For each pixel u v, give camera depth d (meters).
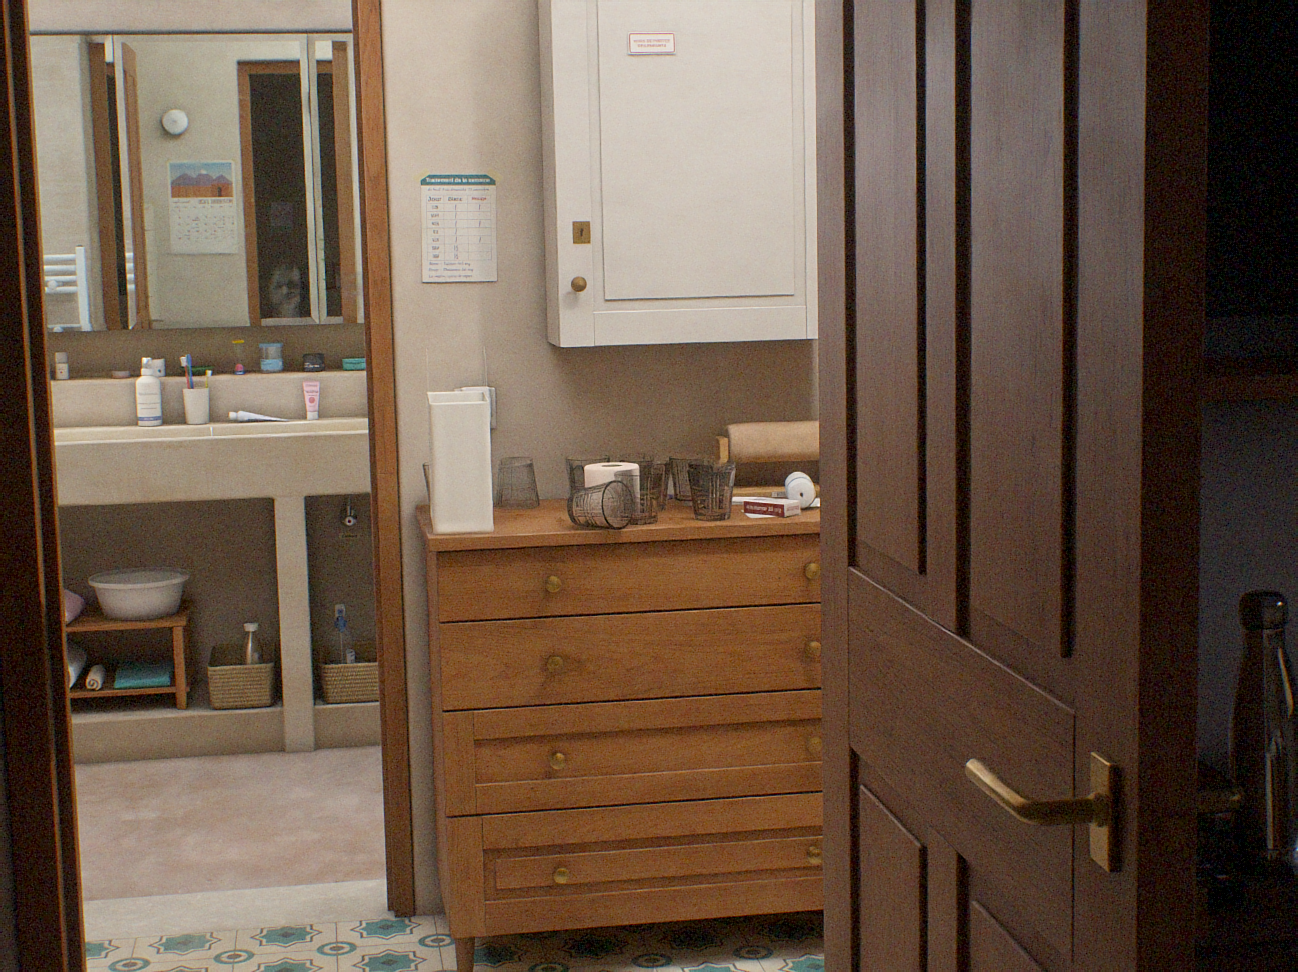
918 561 1.724
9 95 1.881
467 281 4.009
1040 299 1.404
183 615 5.510
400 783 4.118
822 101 1.968
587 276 3.831
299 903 4.250
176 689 5.452
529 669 3.696
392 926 4.103
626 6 3.780
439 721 3.796
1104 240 1.281
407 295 3.993
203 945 4.018
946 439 1.623
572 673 3.710
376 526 4.085
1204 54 1.210
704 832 3.792
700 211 3.853
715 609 3.741
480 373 4.037
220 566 5.757
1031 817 1.306
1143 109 1.212
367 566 5.827
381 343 3.997
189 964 3.917
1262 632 1.812
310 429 5.666
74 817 2.020
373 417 4.055
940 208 1.613
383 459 4.027
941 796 1.678
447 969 3.862
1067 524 1.383
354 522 5.796
